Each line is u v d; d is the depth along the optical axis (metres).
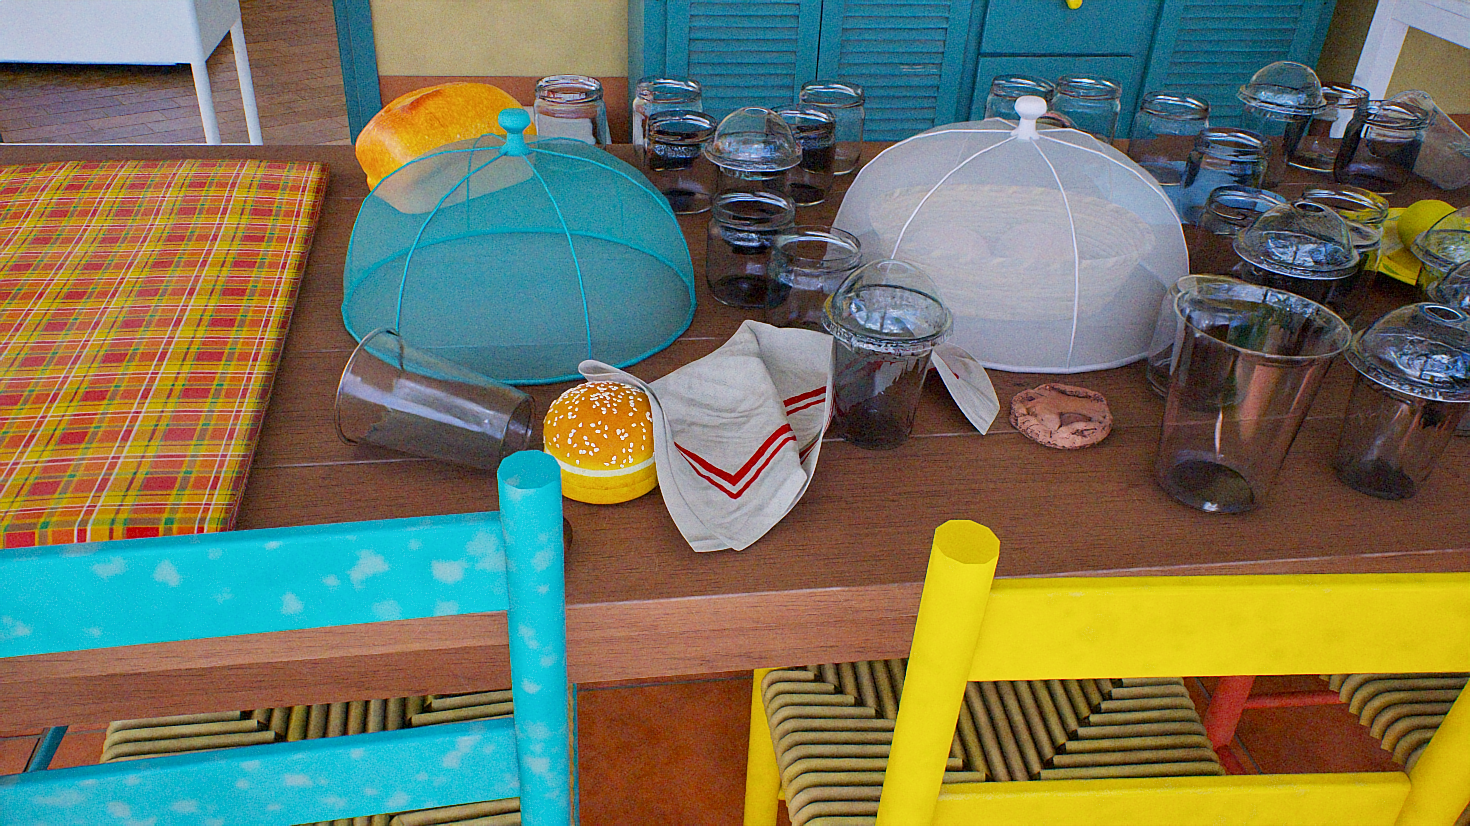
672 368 1.038
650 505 0.864
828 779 1.031
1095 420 0.966
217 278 1.107
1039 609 0.627
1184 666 0.658
